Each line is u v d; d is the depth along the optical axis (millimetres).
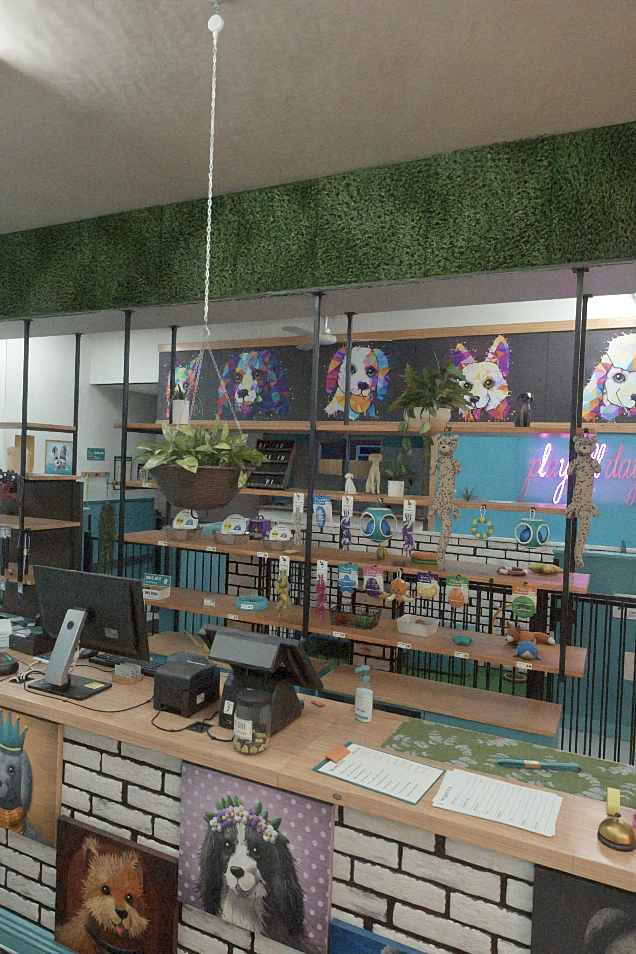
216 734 2013
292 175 3425
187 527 4138
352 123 2879
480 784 1749
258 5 2154
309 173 3394
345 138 3014
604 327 5327
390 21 2208
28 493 5205
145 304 3916
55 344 7389
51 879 2228
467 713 3187
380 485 9718
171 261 3844
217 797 1891
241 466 2082
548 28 2212
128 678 2426
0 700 2286
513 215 2964
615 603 3407
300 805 1770
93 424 7977
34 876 2263
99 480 8112
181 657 2433
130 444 8598
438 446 3124
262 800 1823
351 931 1704
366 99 2685
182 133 3025
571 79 2495
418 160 3194
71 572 2427
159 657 4031
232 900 1869
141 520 8865
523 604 3001
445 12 2154
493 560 5729
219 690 2290
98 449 8066
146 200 3835
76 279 4218
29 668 2559
